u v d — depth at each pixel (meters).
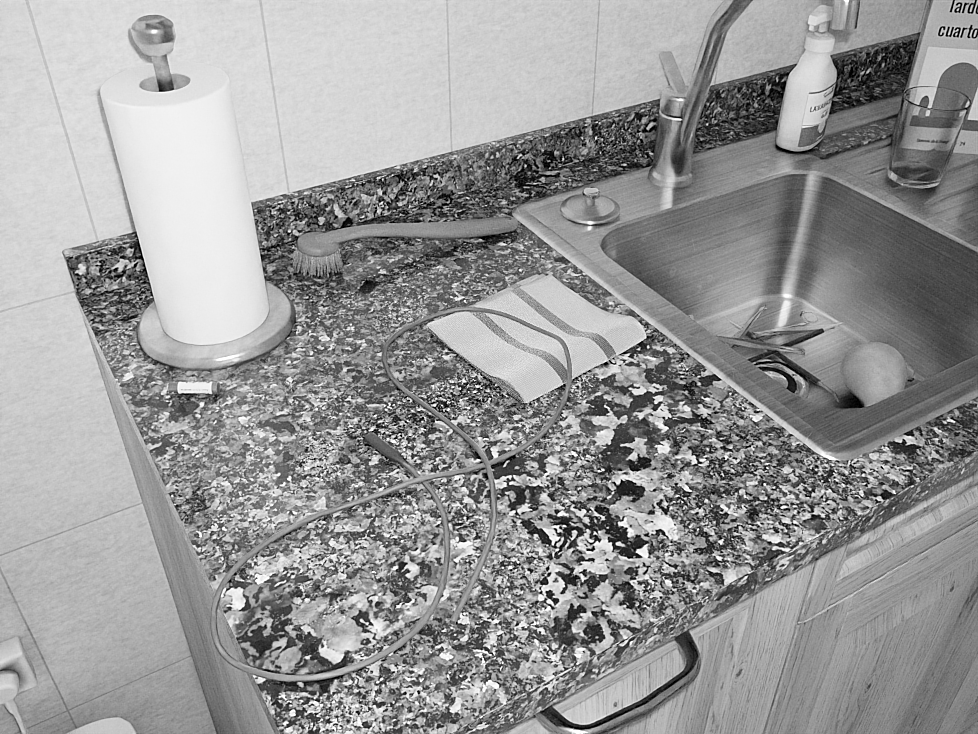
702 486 0.737
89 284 0.941
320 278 0.976
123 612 1.218
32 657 1.180
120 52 0.861
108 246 0.931
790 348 1.132
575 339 0.869
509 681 0.600
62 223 0.915
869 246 1.134
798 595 0.812
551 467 0.754
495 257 1.009
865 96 1.358
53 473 1.056
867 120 1.285
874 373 1.040
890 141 1.240
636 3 1.131
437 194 1.102
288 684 0.599
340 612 0.643
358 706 0.586
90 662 1.234
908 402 0.813
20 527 1.071
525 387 0.816
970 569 1.030
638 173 1.157
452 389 0.832
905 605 0.986
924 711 1.224
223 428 0.792
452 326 0.895
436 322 0.899
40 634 1.167
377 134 1.042
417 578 0.666
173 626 1.278
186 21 0.876
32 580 1.118
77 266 0.925
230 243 0.818
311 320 0.917
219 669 0.880
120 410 0.923
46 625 1.164
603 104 1.186
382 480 0.743
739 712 0.885
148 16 0.736
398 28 0.989
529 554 0.683
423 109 1.056
